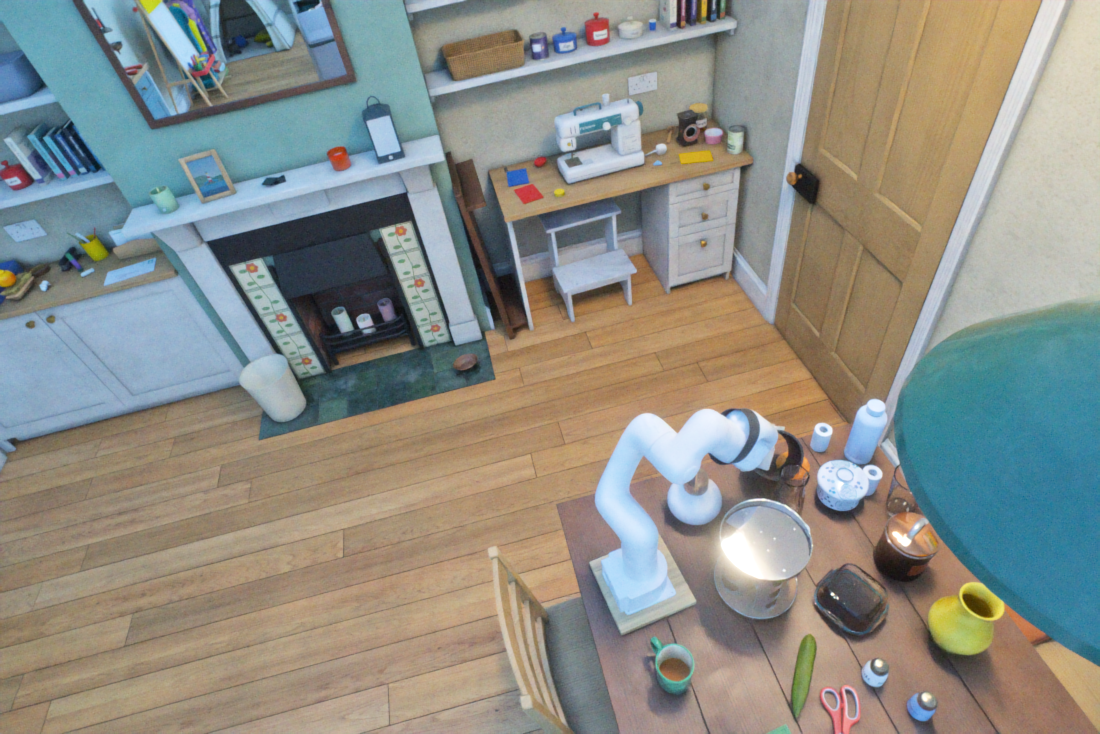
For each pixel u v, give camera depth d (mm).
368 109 2342
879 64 1895
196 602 2471
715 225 3104
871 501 1566
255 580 2505
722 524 1355
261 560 2567
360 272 2867
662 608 1438
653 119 3122
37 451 3221
